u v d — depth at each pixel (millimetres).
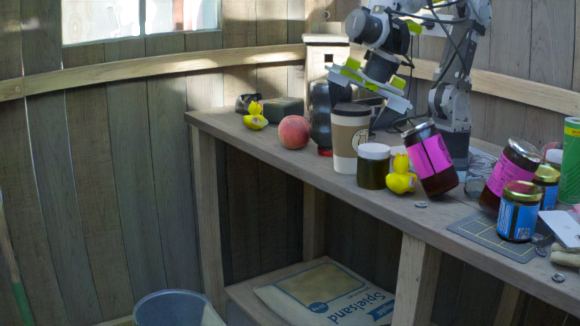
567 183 910
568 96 1105
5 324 1526
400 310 978
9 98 1323
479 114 1412
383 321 1577
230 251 2057
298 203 2187
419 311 952
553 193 831
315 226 2087
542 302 1304
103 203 1669
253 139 1366
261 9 1818
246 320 1997
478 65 1376
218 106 1834
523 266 704
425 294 944
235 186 1975
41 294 1598
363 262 2019
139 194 1744
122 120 1631
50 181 1530
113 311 1798
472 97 1421
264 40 1865
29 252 1537
